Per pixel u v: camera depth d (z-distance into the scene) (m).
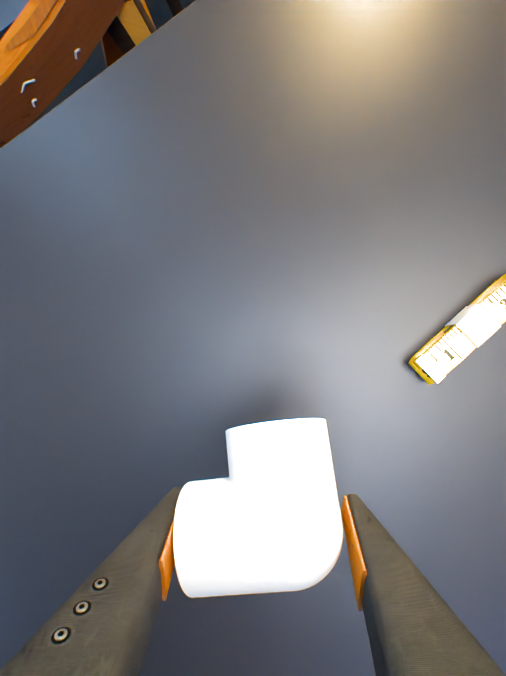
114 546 0.328
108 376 0.333
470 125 0.317
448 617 0.100
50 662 0.088
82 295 0.337
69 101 0.344
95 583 0.107
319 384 0.320
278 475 0.123
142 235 0.335
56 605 0.330
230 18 0.335
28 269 0.341
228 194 0.330
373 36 0.326
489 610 0.304
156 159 0.336
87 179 0.340
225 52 0.335
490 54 0.318
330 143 0.325
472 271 0.314
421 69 0.322
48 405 0.336
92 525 0.330
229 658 0.318
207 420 0.326
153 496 0.327
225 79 0.334
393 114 0.322
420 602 0.103
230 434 0.135
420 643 0.093
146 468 0.328
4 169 0.346
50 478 0.334
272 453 0.125
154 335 0.331
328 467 0.131
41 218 0.342
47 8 0.364
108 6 0.392
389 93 0.323
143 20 0.428
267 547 0.119
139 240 0.335
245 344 0.325
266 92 0.331
